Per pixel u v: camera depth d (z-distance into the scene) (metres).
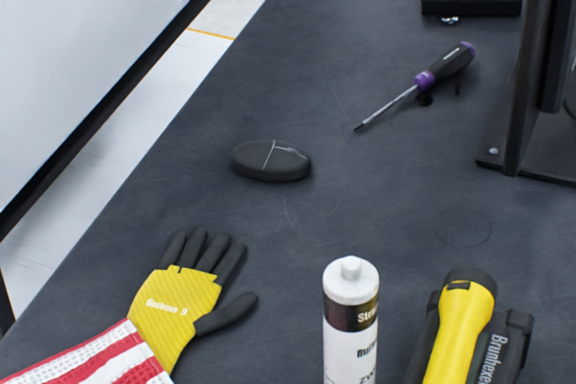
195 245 1.307
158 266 1.284
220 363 1.191
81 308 1.255
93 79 1.815
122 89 1.950
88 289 1.276
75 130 1.815
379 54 1.602
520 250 1.303
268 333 1.220
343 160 1.431
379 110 1.490
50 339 1.222
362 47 1.616
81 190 2.554
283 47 1.622
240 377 1.176
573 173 1.382
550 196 1.370
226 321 1.222
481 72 1.563
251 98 1.534
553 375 1.167
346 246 1.316
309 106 1.517
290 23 1.667
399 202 1.370
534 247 1.306
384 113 1.501
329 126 1.483
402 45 1.617
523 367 1.167
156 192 1.396
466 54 1.548
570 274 1.273
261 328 1.226
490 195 1.375
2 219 1.679
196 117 1.506
